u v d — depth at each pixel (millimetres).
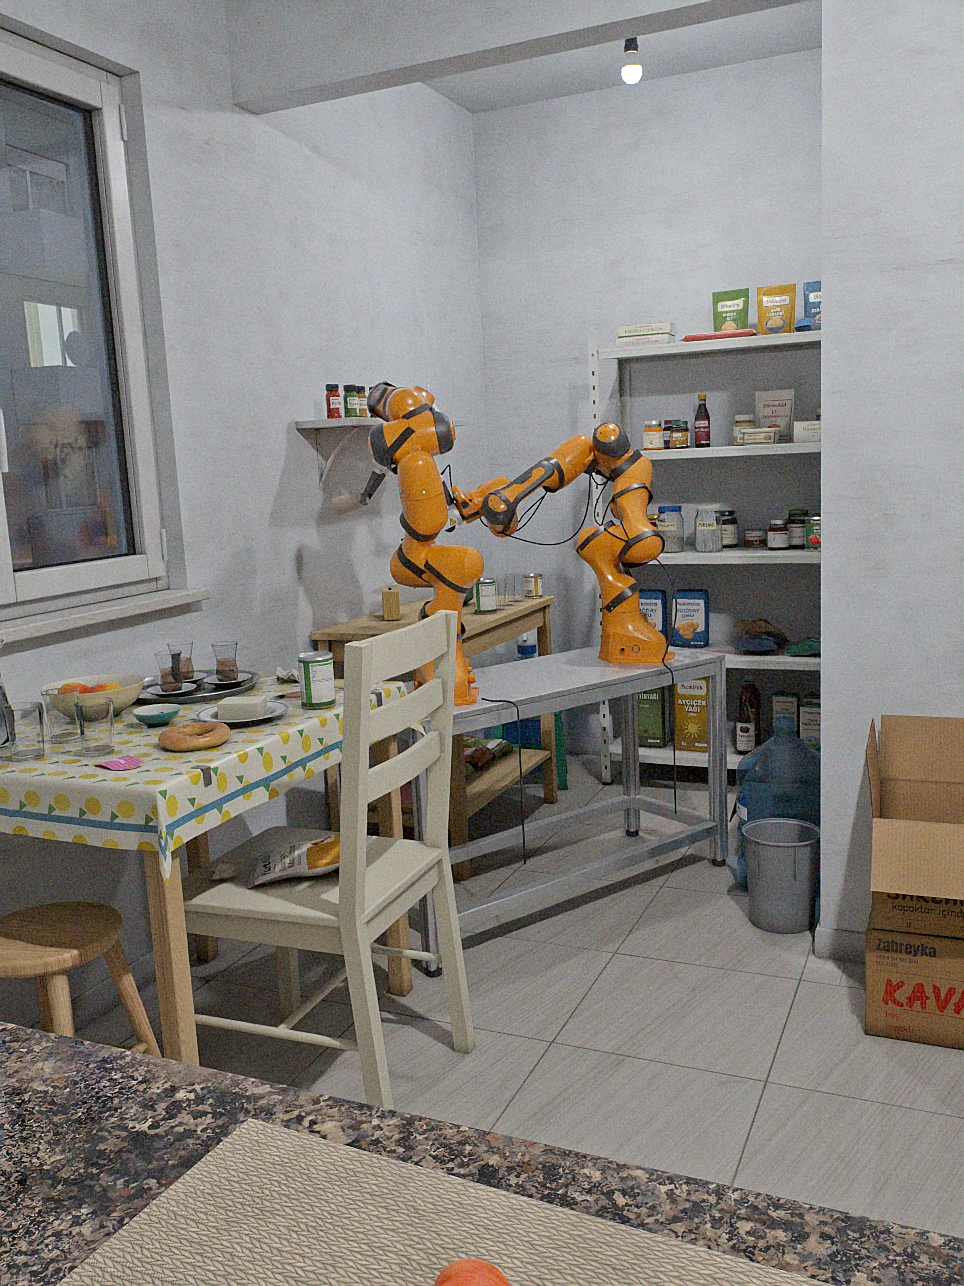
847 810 2631
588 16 2566
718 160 4014
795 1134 2025
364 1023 1985
